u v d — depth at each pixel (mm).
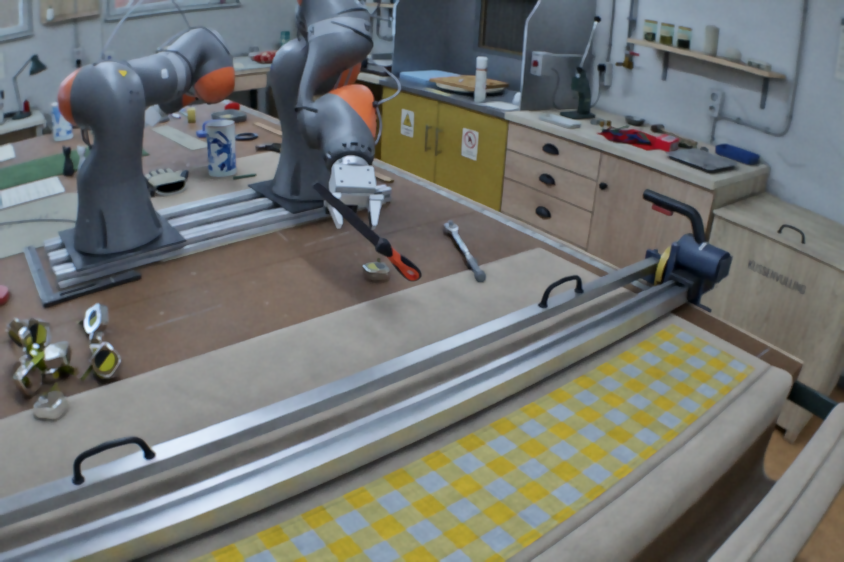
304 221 1701
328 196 1114
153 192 1843
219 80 1624
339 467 857
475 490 864
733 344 1237
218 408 993
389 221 1729
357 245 1581
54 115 2467
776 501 817
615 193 2752
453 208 1840
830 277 1980
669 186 2513
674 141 2665
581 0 3098
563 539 785
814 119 2408
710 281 1400
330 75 1273
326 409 946
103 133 1268
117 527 700
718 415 1022
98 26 4069
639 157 2560
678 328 1284
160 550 721
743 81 2648
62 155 2297
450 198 1914
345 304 1318
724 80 2730
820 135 2408
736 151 2765
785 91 2485
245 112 2925
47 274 1374
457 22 3914
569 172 2932
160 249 1453
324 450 870
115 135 1279
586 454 936
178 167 2128
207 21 4626
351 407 1017
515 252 1588
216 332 1197
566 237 3061
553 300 1237
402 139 3886
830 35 2200
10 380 997
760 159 2705
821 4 2178
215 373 1077
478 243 1626
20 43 3716
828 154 2402
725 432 974
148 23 4320
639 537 823
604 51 3245
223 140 1973
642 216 2669
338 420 985
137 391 1012
